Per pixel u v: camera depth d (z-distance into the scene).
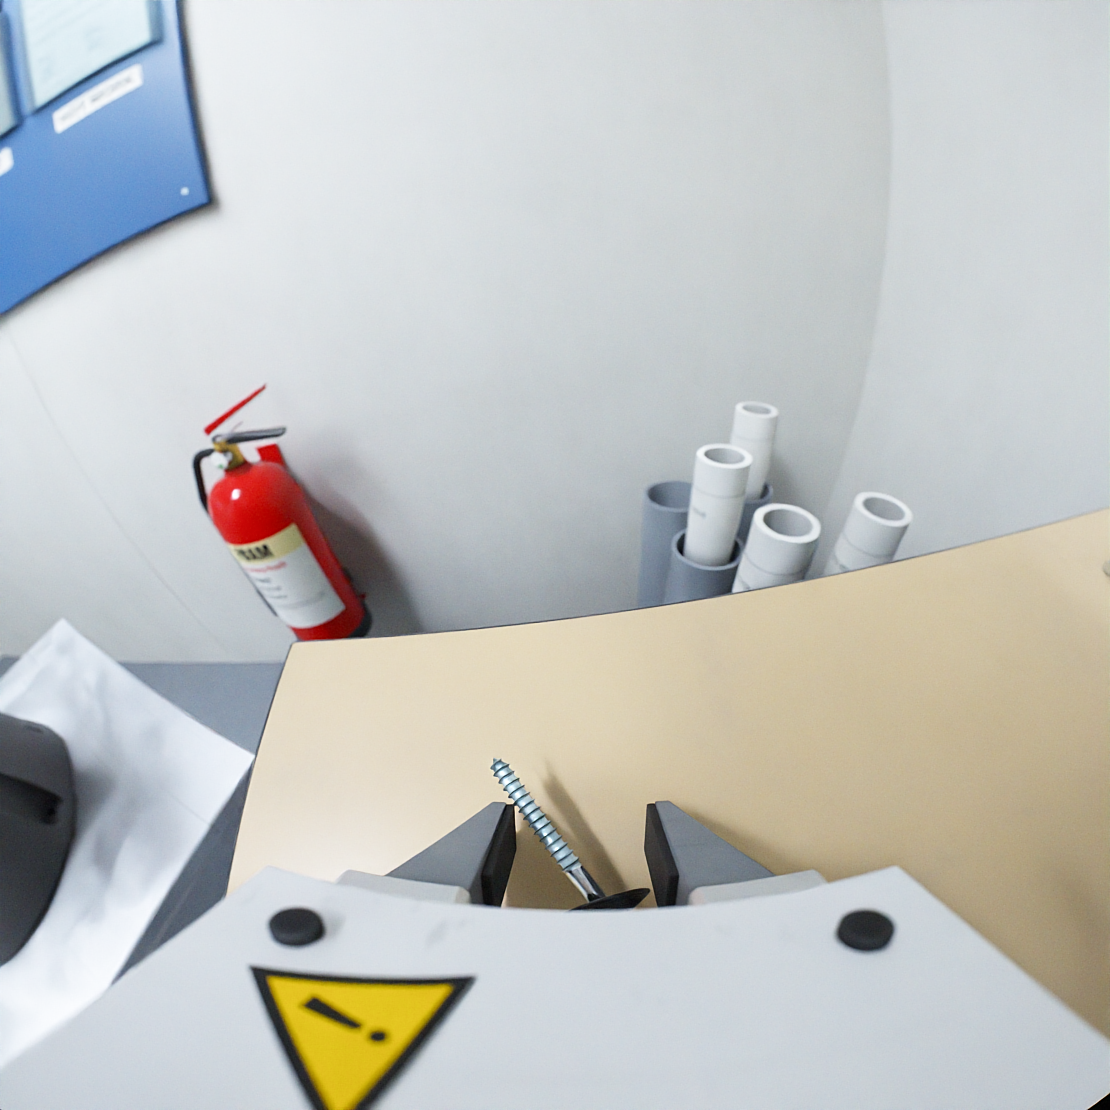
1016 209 0.239
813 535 0.317
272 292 0.468
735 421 0.556
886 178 0.389
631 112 0.355
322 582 0.641
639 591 0.753
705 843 0.067
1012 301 0.304
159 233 0.371
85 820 0.157
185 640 0.932
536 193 0.428
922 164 0.325
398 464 0.672
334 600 0.671
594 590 0.907
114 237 0.342
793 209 0.439
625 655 0.146
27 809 0.135
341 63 0.273
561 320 0.547
